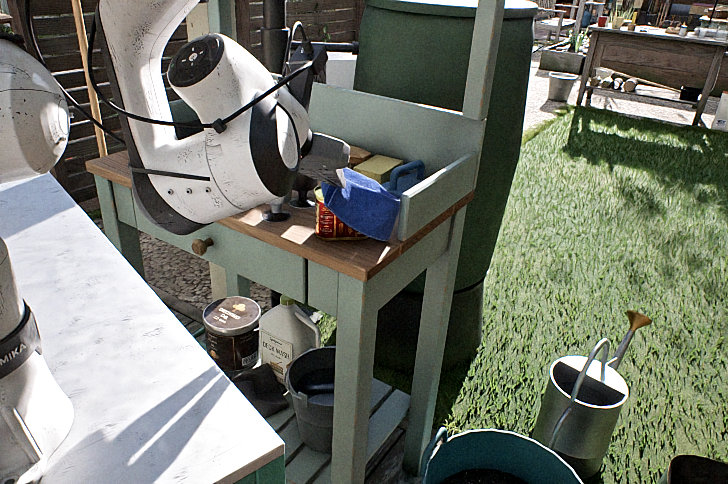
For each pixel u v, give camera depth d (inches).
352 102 50.48
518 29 59.55
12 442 20.16
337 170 31.44
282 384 61.49
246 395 57.43
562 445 62.20
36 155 16.30
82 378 25.45
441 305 51.33
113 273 33.38
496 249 112.74
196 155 21.98
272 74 54.61
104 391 24.81
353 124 51.35
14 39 16.59
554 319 92.05
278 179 22.15
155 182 22.51
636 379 79.78
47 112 16.21
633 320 70.39
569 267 107.85
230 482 21.53
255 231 39.23
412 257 42.37
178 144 22.87
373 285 37.04
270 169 21.72
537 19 470.62
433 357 54.34
